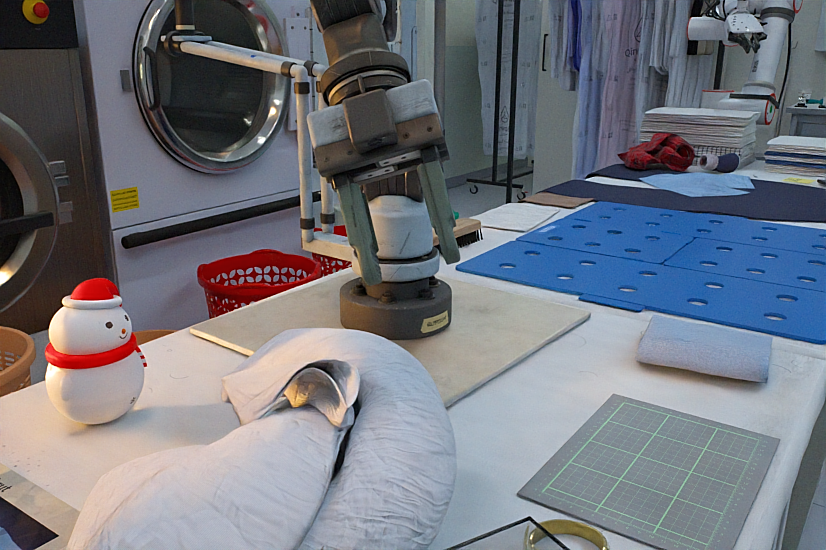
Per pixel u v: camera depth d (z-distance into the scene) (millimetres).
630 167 2301
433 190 532
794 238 1504
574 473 690
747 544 599
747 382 885
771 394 855
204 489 500
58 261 2123
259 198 2877
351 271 1304
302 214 1119
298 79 1058
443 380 861
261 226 2911
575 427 780
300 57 2861
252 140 2764
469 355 929
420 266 973
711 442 744
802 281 1234
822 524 1984
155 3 2321
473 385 851
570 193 1944
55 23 1989
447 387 843
